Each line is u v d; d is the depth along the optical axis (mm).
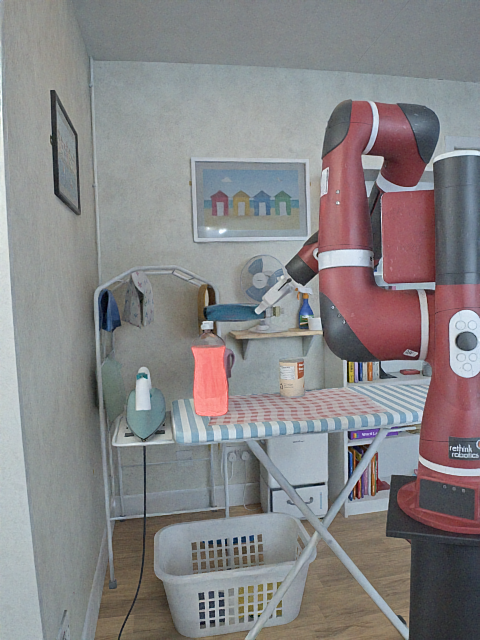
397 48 2319
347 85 2587
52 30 1451
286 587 1375
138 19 1994
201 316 2196
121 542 2257
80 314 1834
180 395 2539
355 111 892
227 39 2199
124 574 1990
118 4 1875
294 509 2364
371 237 898
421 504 790
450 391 770
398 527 757
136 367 2487
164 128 2429
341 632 1600
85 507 1704
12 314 978
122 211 2421
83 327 1892
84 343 1898
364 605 1737
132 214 2431
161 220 2459
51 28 1436
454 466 759
